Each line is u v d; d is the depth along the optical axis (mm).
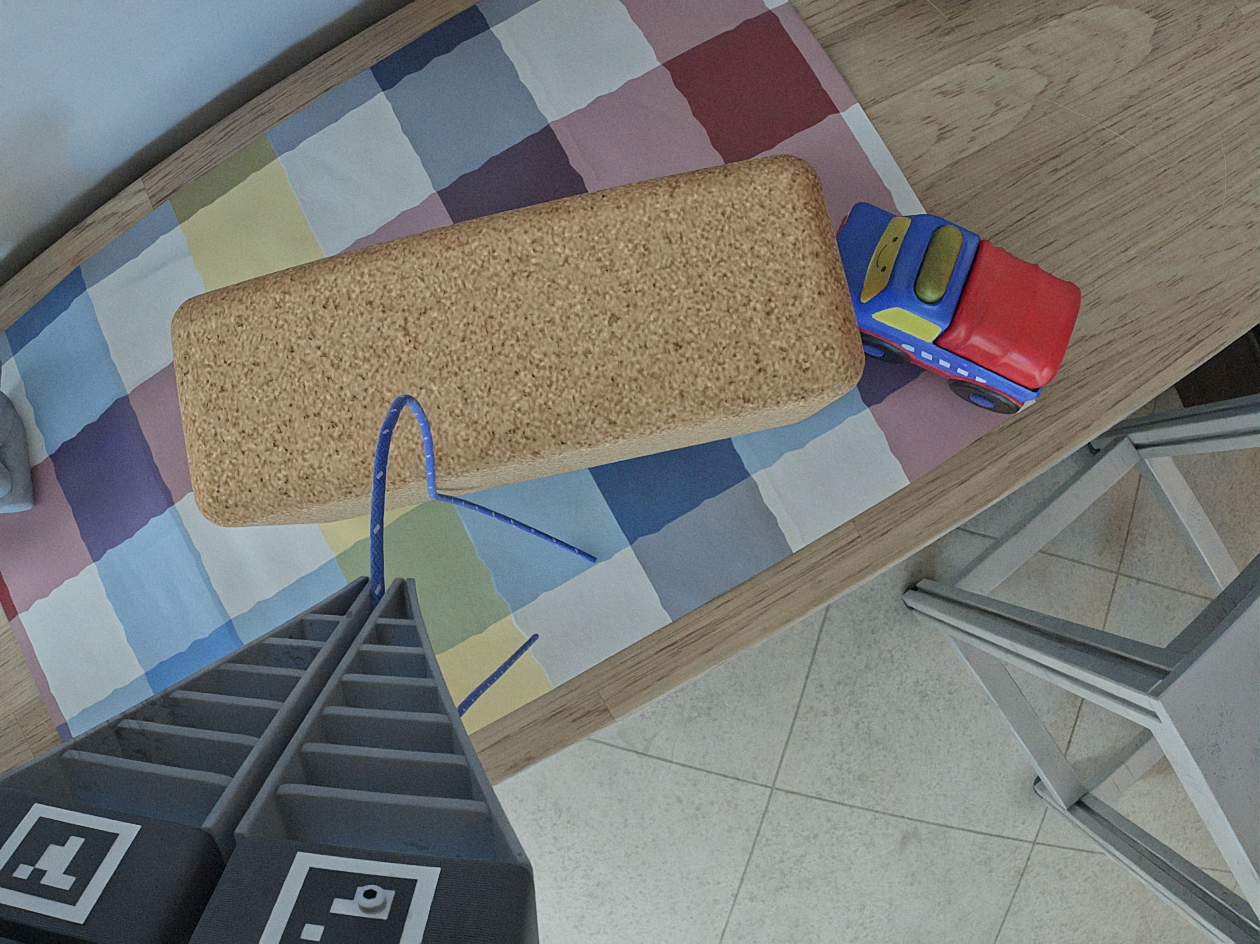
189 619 411
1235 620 497
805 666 1203
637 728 1211
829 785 1193
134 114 401
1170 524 1182
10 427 403
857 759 1193
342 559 409
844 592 399
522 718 403
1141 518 1185
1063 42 404
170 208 423
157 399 416
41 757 115
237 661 150
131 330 419
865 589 1203
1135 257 398
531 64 415
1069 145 402
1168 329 395
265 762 124
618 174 410
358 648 154
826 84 407
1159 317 396
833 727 1197
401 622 164
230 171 422
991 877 1173
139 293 421
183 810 118
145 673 412
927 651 1195
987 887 1172
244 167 422
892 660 1197
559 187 410
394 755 125
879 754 1191
